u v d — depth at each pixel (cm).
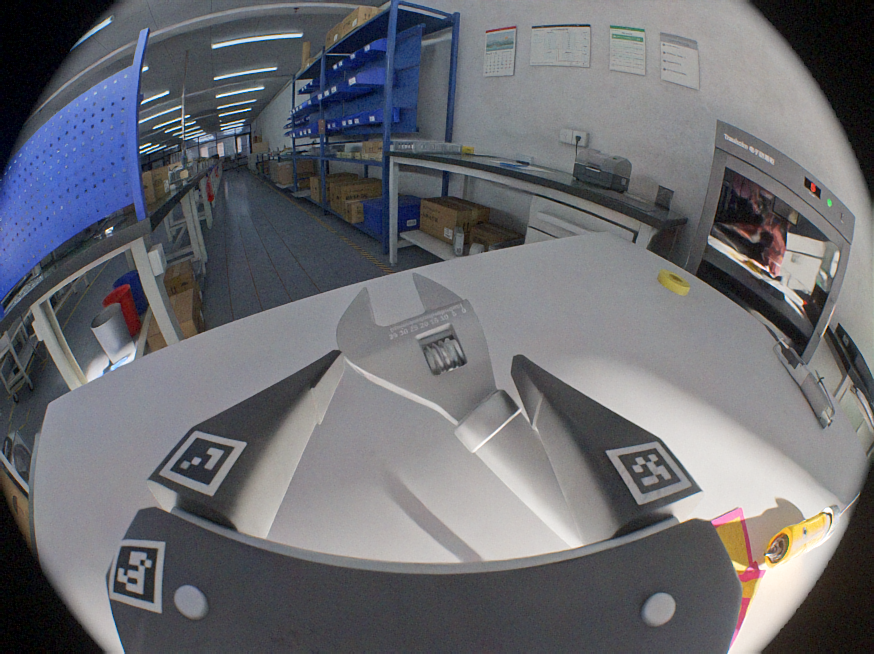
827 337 33.6
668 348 31.6
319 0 149.8
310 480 17.6
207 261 218.0
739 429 19.9
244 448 5.5
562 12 89.0
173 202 80.7
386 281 40.3
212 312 154.7
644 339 32.9
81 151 23.8
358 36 167.1
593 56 96.2
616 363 28.9
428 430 21.9
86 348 111.1
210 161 406.5
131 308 124.1
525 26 112.6
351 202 249.6
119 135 32.5
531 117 148.5
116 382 20.5
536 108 142.6
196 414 20.2
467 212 172.5
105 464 12.9
